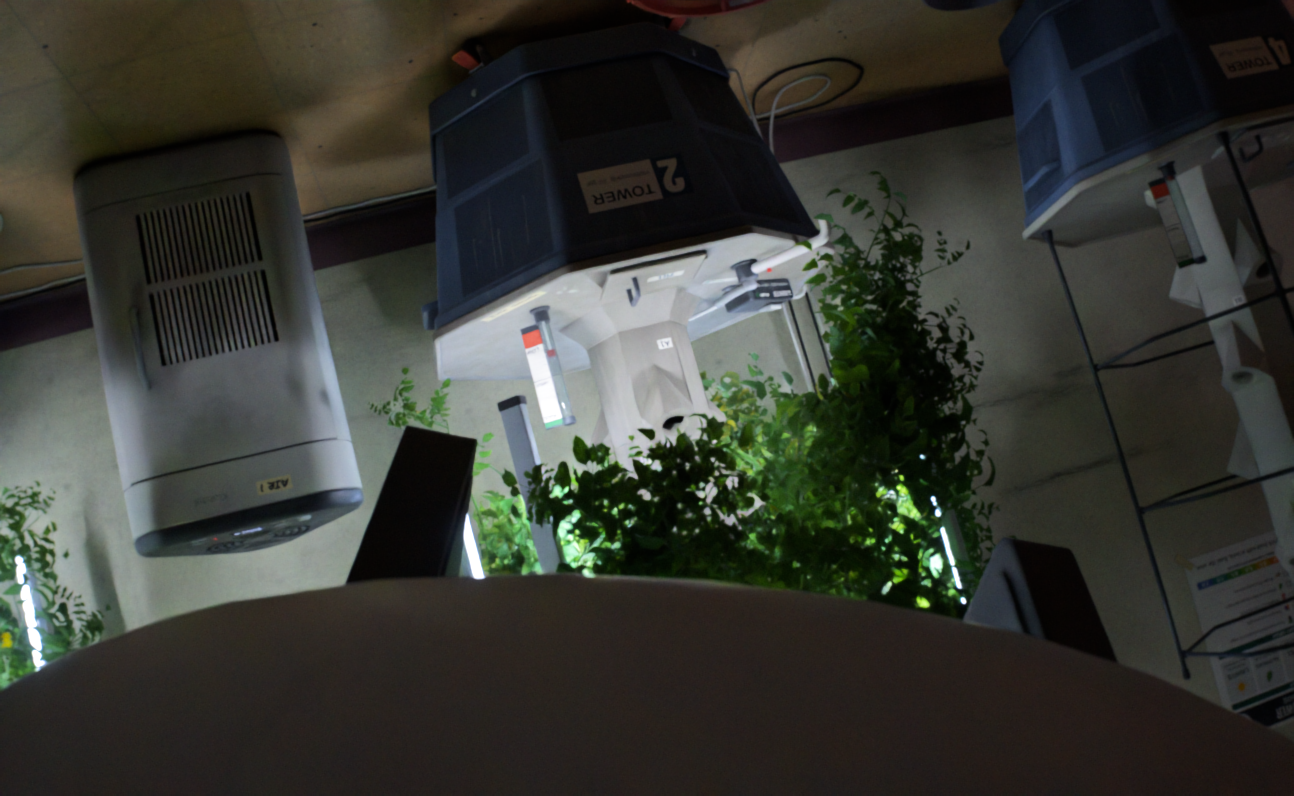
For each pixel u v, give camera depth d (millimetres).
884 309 1816
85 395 2567
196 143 2113
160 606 2494
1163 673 2690
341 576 2550
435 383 2656
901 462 1666
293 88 2044
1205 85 2026
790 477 1775
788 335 2762
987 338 2811
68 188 2135
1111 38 2163
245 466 1997
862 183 2858
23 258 2367
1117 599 2715
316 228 2692
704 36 2304
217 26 1776
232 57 1879
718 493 1682
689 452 1661
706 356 2732
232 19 1770
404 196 2679
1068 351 2827
